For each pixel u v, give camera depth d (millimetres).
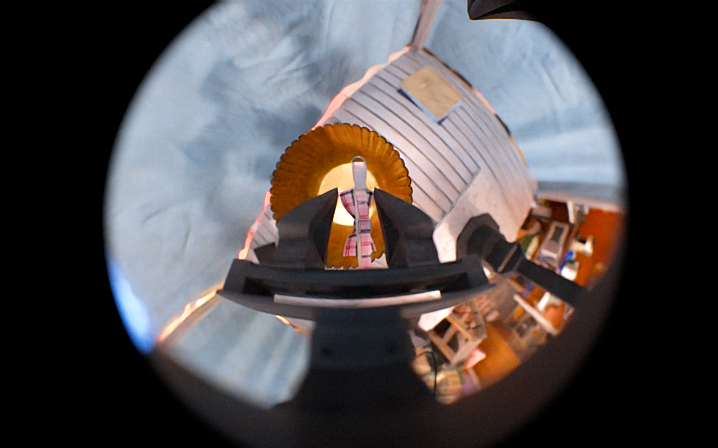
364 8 87
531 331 1050
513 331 1390
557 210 992
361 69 274
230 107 113
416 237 78
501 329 1525
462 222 393
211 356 161
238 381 165
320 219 91
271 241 433
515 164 359
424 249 73
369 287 66
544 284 130
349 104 342
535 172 331
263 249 417
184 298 167
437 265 69
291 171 260
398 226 83
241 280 53
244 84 108
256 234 429
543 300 764
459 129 353
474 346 818
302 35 100
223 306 349
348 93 602
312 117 313
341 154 337
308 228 71
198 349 142
